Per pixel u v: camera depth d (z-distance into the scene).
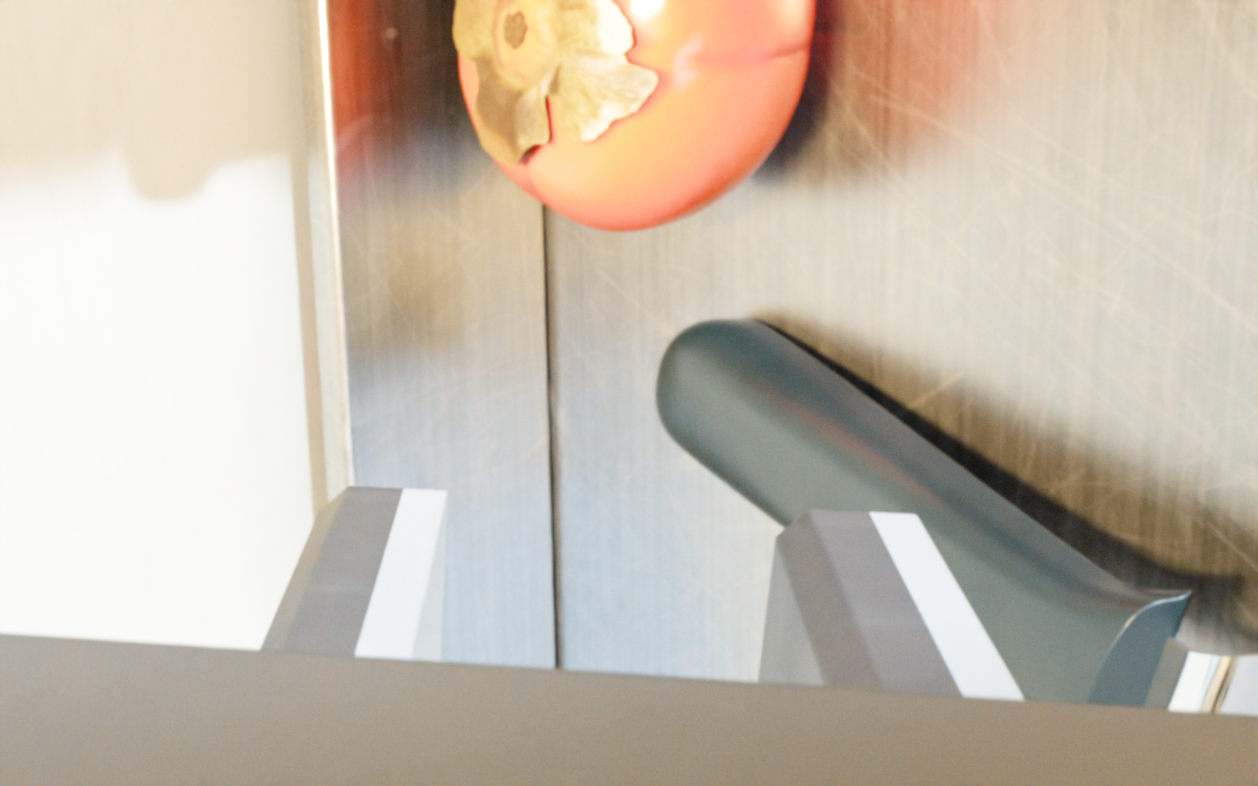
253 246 0.457
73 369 0.442
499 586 0.489
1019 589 0.336
